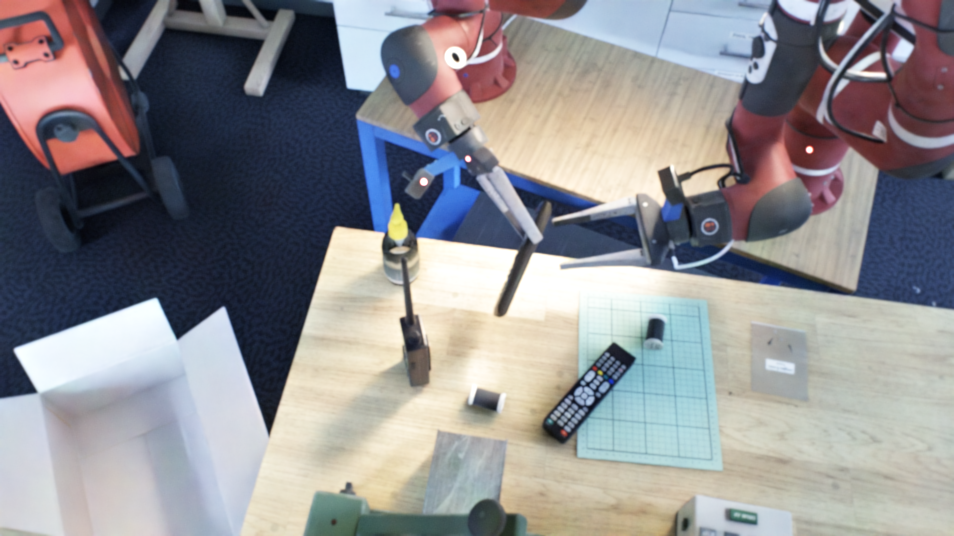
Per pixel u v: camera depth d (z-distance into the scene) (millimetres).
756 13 2156
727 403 1161
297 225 2435
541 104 1580
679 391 1167
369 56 2517
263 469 1087
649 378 1178
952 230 2486
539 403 1154
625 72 1640
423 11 2326
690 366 1192
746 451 1119
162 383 2112
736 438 1130
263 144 2624
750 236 1089
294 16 2981
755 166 1107
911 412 1160
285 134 2652
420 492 1074
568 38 1697
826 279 1353
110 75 2311
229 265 2344
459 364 1187
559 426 1109
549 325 1230
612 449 1113
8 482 1724
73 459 1953
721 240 1070
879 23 826
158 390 2100
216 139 2632
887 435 1138
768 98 1050
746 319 1245
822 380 1186
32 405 1862
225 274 2325
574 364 1192
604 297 1259
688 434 1129
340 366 1180
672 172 1032
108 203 2321
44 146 2028
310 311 1234
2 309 2239
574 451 1113
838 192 1453
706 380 1179
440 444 1054
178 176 2439
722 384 1179
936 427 1147
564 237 2126
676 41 2280
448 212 2292
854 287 1345
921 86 878
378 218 1853
